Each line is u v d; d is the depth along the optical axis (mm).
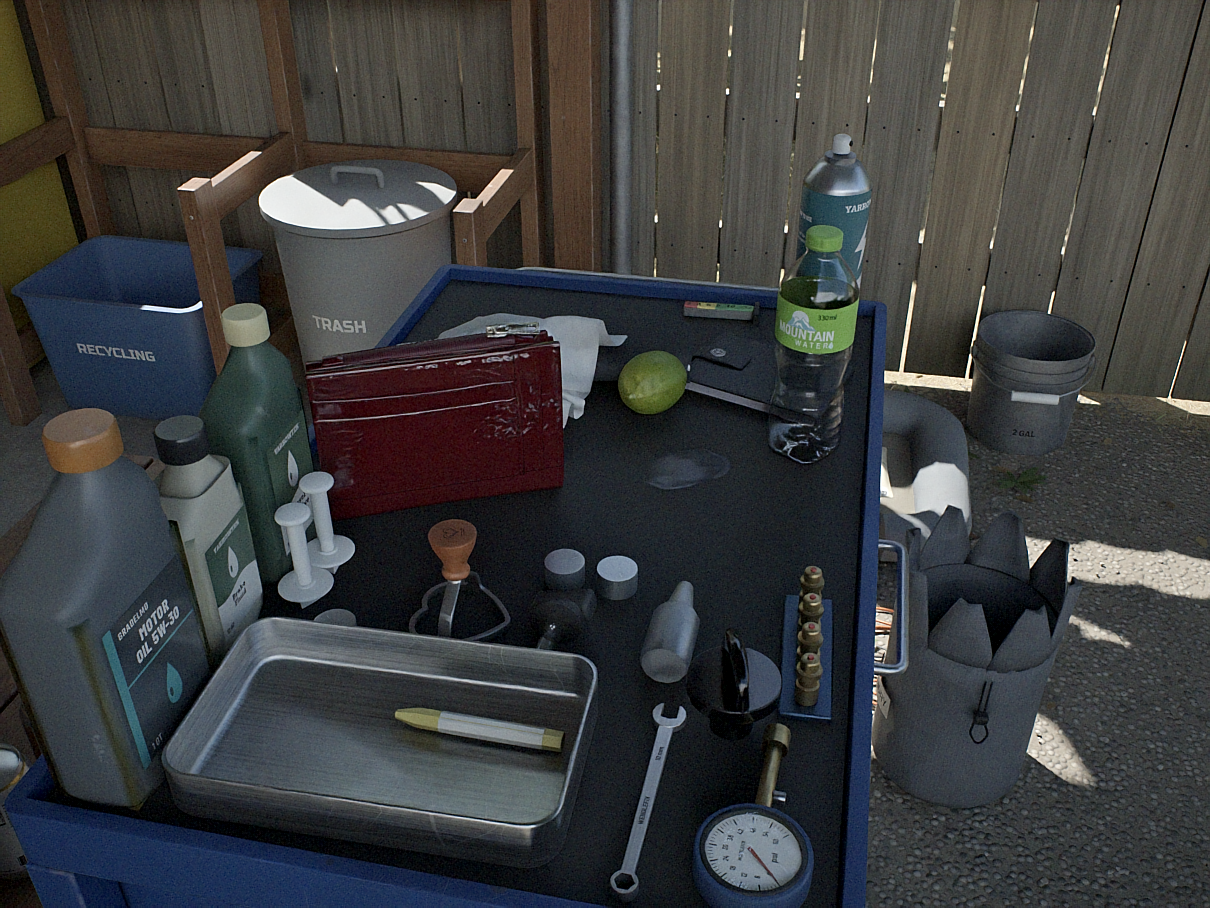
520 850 644
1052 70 2292
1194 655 1961
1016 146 2385
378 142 2683
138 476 660
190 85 2705
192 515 737
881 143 2439
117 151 2669
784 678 775
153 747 690
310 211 2216
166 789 706
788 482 979
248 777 710
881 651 1972
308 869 644
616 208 2512
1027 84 2316
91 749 662
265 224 2811
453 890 632
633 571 851
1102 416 2608
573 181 2423
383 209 2222
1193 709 1857
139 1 2620
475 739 735
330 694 769
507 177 2270
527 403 908
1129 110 2302
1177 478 2404
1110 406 2644
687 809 692
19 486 2389
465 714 737
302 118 2545
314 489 835
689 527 926
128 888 763
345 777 710
